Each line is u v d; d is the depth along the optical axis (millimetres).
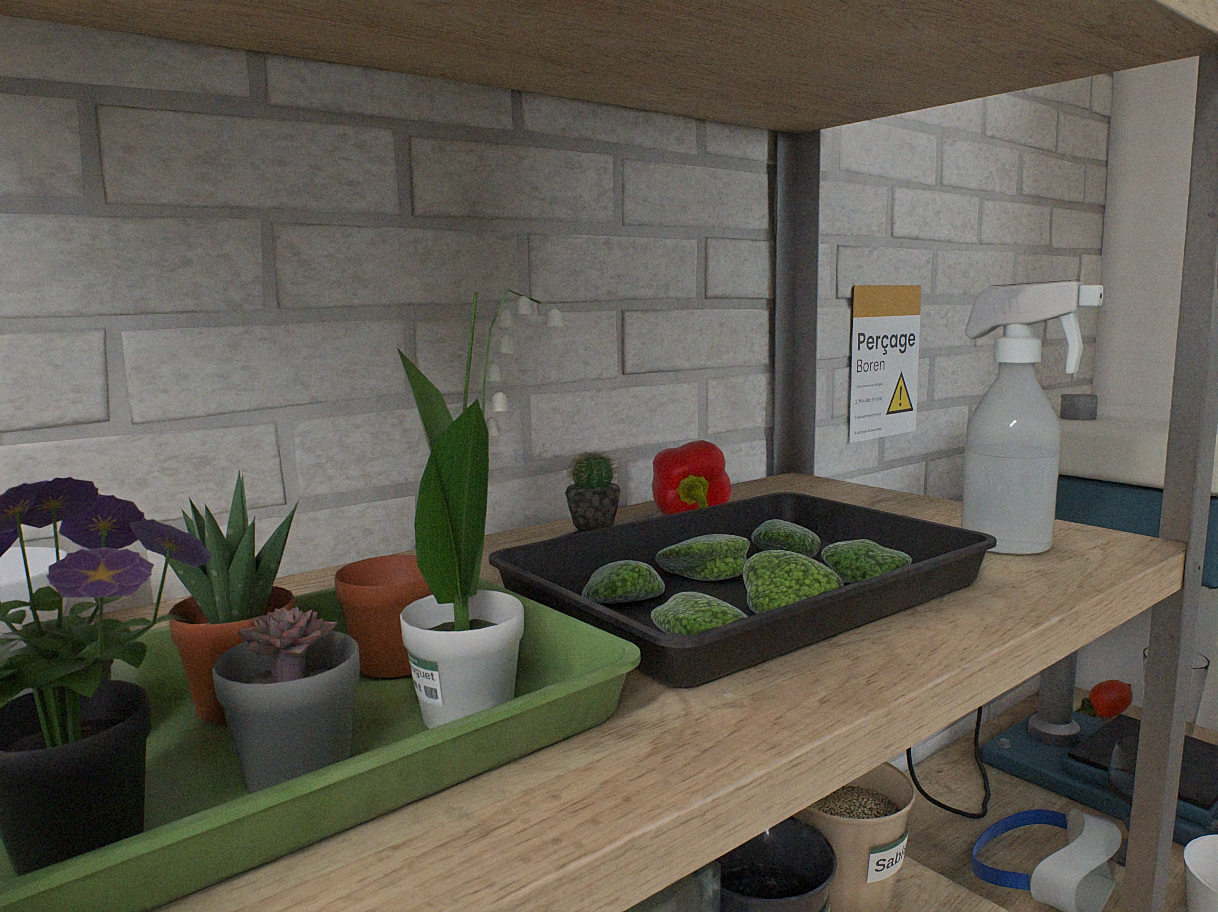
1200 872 916
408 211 714
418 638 400
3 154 540
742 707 443
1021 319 675
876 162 1087
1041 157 1341
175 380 618
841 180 1052
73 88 560
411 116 703
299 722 351
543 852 328
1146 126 1428
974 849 1084
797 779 400
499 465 798
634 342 877
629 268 863
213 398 635
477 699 407
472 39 600
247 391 650
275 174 643
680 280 907
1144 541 720
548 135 788
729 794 371
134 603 621
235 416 649
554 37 599
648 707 445
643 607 585
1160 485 1113
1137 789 770
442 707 408
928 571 570
